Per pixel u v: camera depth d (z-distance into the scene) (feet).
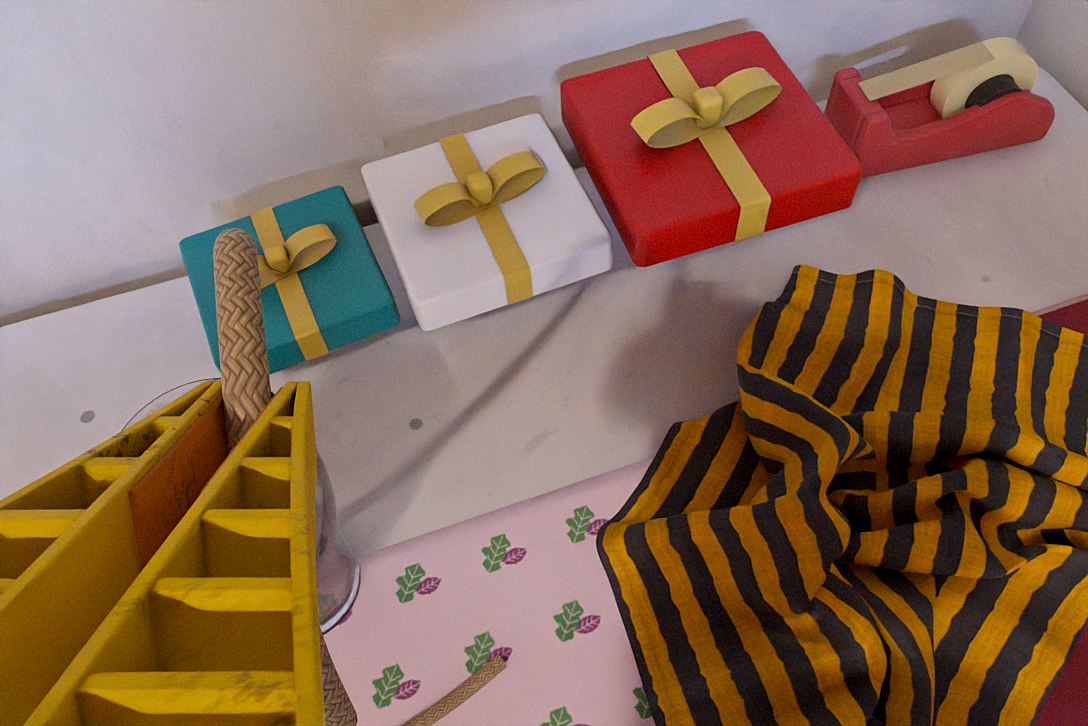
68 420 1.871
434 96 1.986
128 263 2.095
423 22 1.828
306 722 0.246
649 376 1.855
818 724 1.409
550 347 1.907
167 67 1.732
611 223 2.085
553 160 1.813
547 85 2.061
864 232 2.031
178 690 0.261
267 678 0.266
